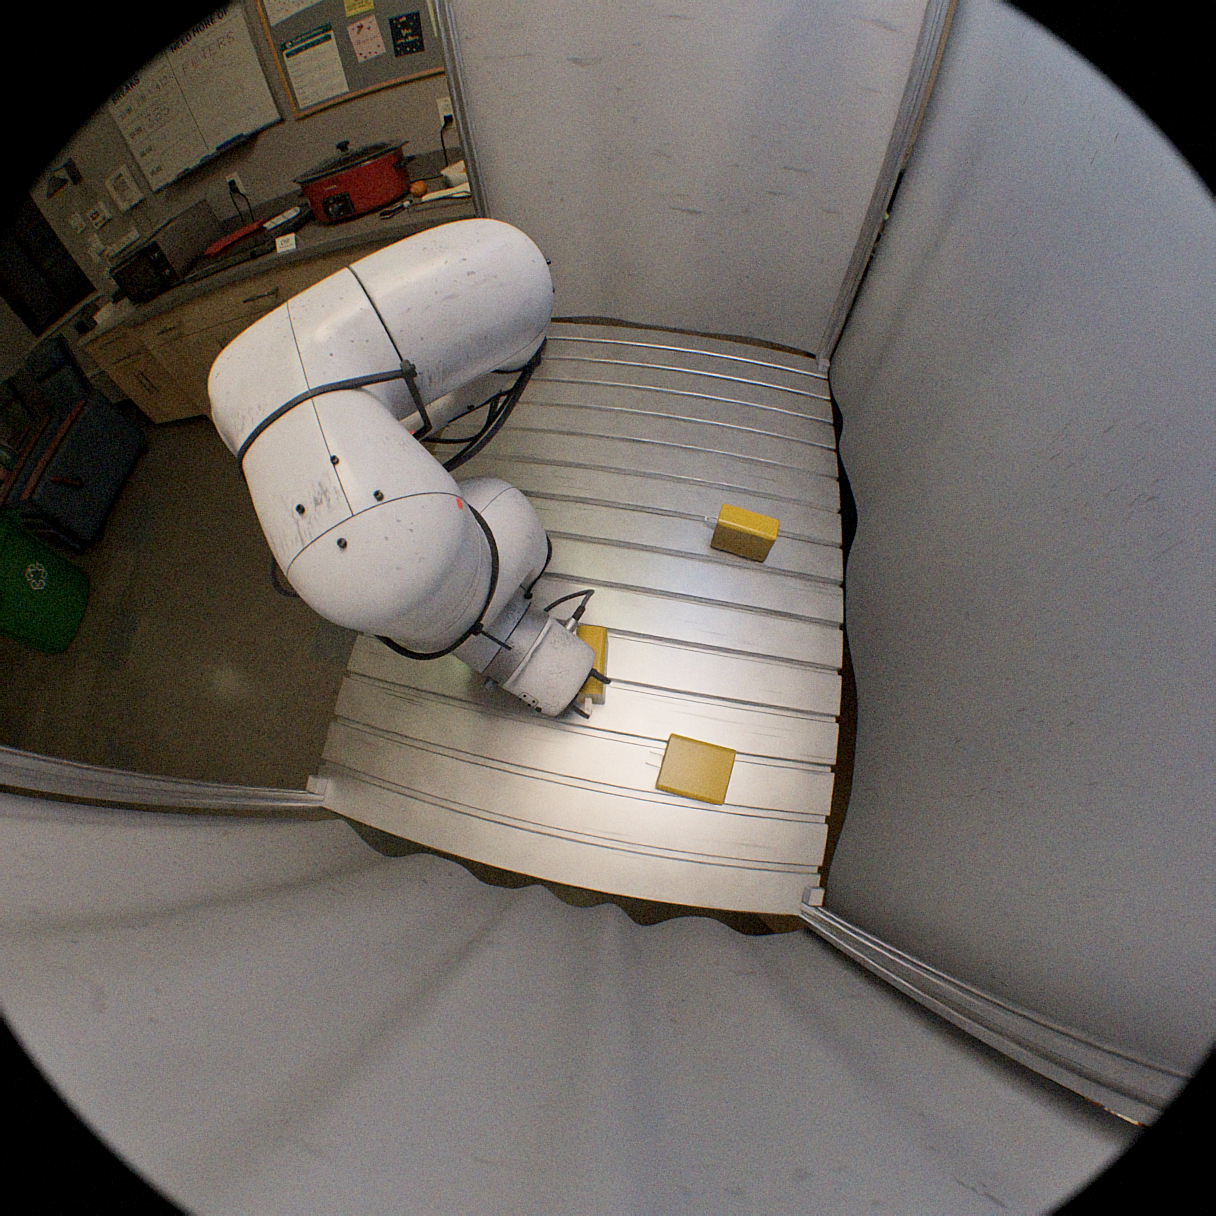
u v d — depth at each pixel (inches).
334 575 5.39
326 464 5.12
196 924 5.29
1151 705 4.99
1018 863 7.47
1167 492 4.63
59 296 42.54
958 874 9.42
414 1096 3.72
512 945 10.35
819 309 24.40
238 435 5.09
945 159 10.02
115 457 63.34
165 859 7.17
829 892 16.36
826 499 23.31
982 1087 4.14
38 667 54.36
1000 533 10.18
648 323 28.60
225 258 35.23
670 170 17.76
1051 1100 2.84
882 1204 1.99
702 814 18.07
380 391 6.24
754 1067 5.92
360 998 6.03
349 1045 4.49
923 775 13.06
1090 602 6.98
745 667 20.21
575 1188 2.68
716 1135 4.22
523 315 6.90
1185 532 4.28
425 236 5.66
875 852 14.18
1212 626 3.68
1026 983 5.49
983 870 8.55
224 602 58.29
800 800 18.12
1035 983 5.26
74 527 55.98
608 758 18.96
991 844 8.70
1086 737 6.64
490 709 20.20
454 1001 6.56
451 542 6.30
